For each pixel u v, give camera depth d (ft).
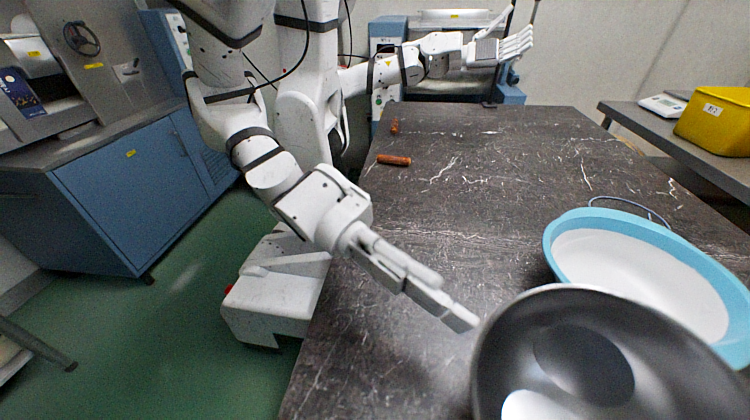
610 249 1.657
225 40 1.341
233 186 7.101
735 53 4.140
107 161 3.839
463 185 2.436
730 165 2.584
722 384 0.784
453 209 2.165
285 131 2.118
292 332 3.165
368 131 7.172
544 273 1.657
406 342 1.339
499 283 1.605
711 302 1.298
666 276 1.488
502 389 1.157
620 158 2.790
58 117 3.591
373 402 1.143
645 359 1.010
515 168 2.660
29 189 3.386
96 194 3.728
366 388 1.184
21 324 4.212
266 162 1.371
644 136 3.353
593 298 0.992
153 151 4.522
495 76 3.864
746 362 0.988
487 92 5.048
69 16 3.638
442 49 2.464
